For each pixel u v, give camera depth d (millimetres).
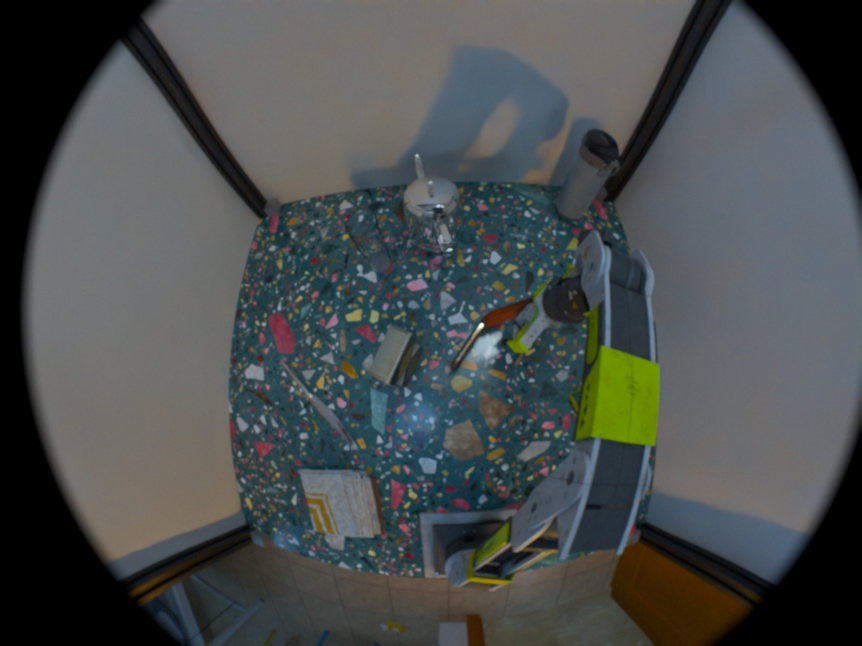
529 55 305
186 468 281
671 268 449
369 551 406
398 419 502
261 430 486
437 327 555
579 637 577
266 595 706
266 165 510
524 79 362
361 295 577
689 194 345
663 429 445
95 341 117
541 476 460
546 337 545
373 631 696
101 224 114
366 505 416
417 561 401
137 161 156
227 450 447
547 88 375
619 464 152
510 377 523
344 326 558
